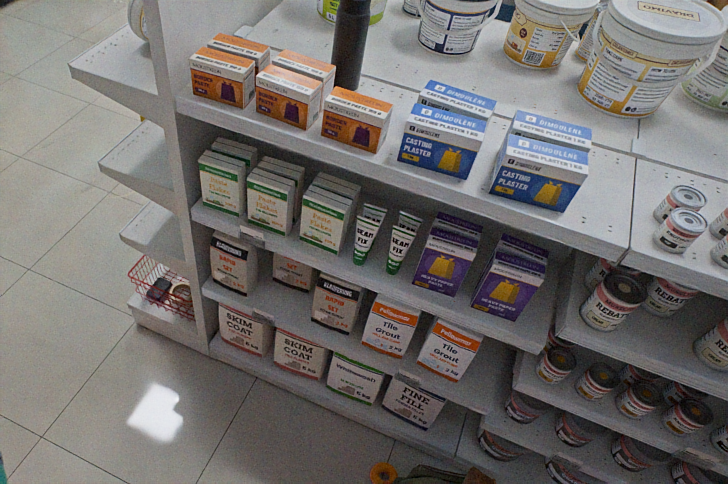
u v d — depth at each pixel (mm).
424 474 1505
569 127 1012
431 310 1308
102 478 1808
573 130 1007
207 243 1682
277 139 1125
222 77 1104
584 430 1439
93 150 2886
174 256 1712
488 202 1008
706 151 1155
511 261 1163
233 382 2067
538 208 1005
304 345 1767
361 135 1058
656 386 1288
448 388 1542
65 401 1973
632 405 1286
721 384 1087
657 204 1034
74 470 1819
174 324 2050
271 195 1291
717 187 1078
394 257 1284
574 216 998
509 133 1019
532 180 969
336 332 1639
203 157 1318
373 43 1366
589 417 1345
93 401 1980
